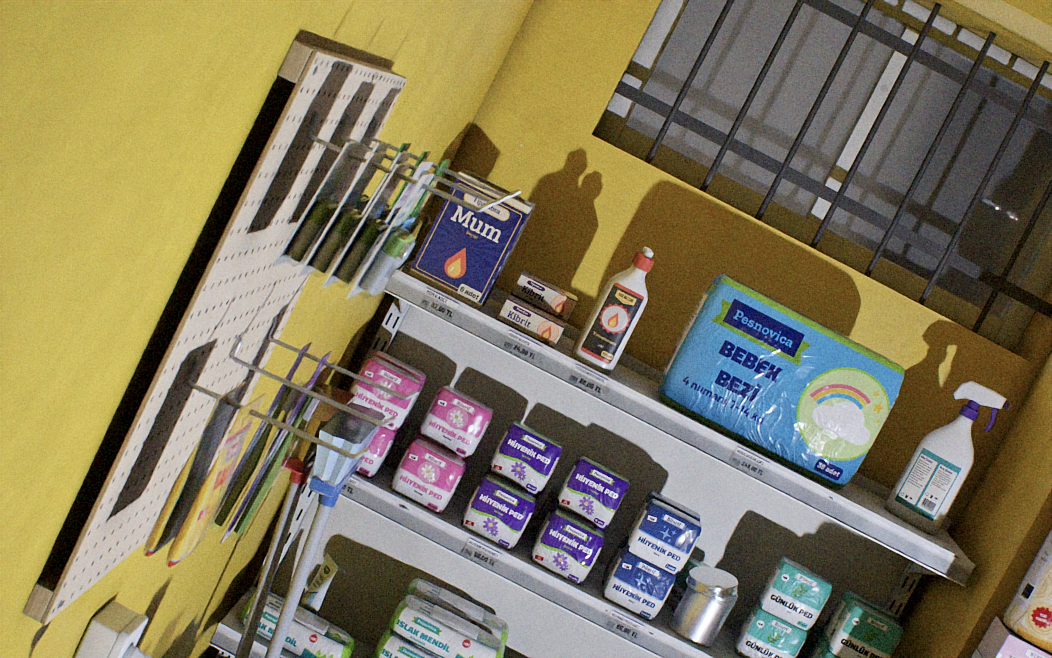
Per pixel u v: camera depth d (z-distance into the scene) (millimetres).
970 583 2839
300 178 1514
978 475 3084
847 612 2854
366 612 3144
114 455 1436
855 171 3080
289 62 1313
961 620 2787
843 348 2798
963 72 3047
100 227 1045
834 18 3052
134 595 1937
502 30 2774
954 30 3151
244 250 1426
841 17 3051
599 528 2923
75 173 940
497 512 2852
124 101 962
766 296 2828
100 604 1736
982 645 2668
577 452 3089
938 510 2880
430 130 2505
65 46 820
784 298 3073
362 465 2860
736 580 2888
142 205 1119
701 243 3071
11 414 1055
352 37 1542
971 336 3059
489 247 2808
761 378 2804
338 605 3145
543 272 3094
